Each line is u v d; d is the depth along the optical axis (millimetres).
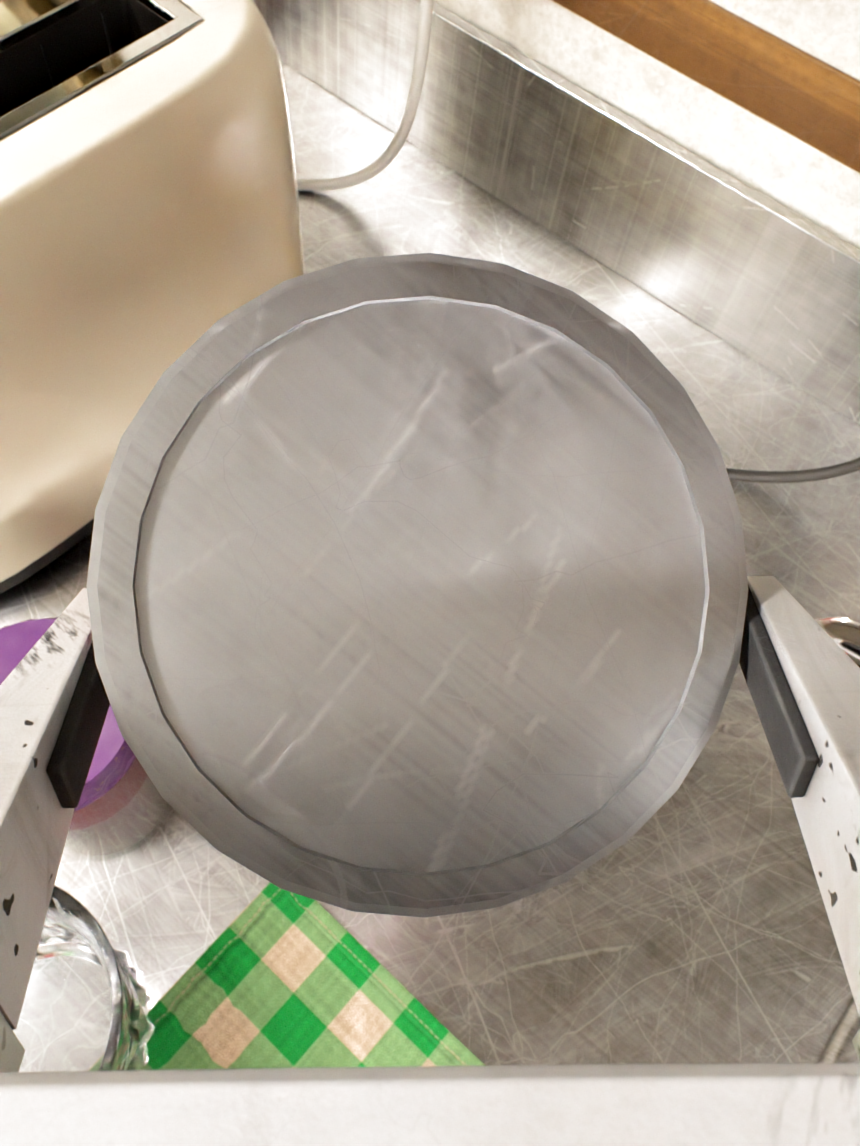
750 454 529
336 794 123
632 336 125
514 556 124
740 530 127
